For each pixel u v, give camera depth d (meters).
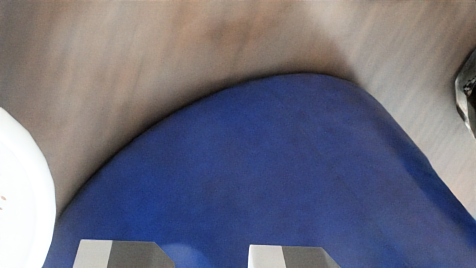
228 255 0.303
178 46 0.311
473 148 0.459
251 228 0.304
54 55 0.287
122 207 0.320
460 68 0.403
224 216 0.308
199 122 0.323
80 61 0.294
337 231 0.303
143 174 0.320
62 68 0.293
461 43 0.390
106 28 0.290
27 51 0.281
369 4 0.343
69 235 0.331
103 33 0.291
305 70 0.352
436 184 0.335
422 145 0.433
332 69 0.360
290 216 0.305
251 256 0.107
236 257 0.302
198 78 0.326
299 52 0.343
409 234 0.307
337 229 0.303
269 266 0.104
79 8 0.279
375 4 0.345
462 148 0.453
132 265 0.102
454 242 0.313
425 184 0.329
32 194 0.264
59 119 0.308
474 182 0.485
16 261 0.284
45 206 0.266
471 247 0.315
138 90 0.316
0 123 0.235
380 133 0.338
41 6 0.272
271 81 0.335
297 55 0.344
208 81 0.330
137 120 0.326
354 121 0.335
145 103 0.322
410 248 0.304
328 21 0.339
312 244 0.300
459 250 0.311
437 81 0.401
